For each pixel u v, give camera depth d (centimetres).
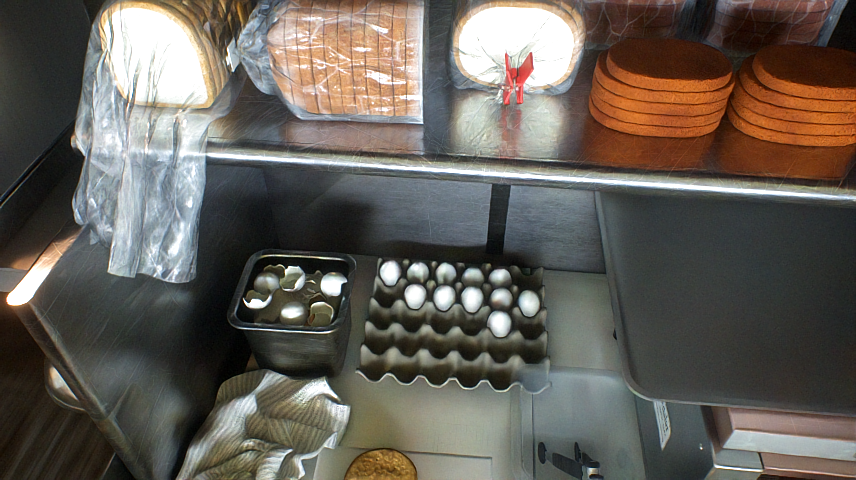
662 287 67.5
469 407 96.1
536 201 106.6
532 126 61.2
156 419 77.6
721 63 57.7
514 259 116.9
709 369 59.9
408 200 109.7
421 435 92.7
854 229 74.2
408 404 96.5
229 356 99.9
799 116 56.8
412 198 109.3
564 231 110.7
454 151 58.2
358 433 93.0
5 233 58.3
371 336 103.7
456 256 118.1
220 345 95.9
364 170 58.6
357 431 93.2
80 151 60.9
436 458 90.1
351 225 115.5
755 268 69.6
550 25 60.9
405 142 59.3
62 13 63.7
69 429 86.9
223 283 95.2
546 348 101.2
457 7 65.6
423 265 110.5
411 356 100.5
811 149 58.4
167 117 62.5
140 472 75.5
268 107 63.8
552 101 64.6
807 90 55.1
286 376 98.4
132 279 69.7
